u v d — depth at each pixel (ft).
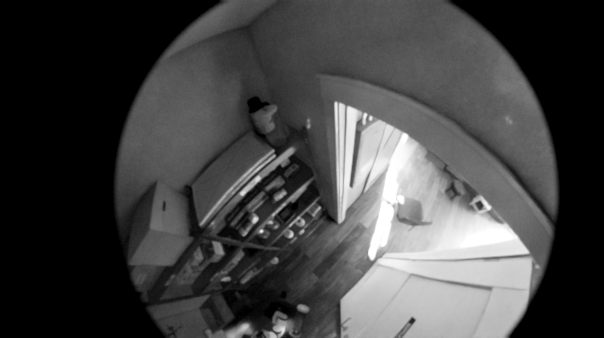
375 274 4.894
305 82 1.388
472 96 0.412
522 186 0.363
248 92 1.823
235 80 1.451
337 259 6.442
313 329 4.253
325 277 6.001
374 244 6.725
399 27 0.379
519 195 0.400
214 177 1.897
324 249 6.706
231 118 1.919
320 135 2.227
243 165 1.971
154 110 0.643
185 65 0.653
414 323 1.283
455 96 0.499
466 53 0.268
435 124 0.725
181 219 1.356
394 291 2.612
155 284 0.865
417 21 0.292
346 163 2.636
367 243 6.773
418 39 0.381
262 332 1.955
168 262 1.038
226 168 1.960
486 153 0.501
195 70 0.817
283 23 0.693
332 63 0.932
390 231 7.000
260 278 5.468
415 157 9.516
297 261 6.399
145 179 0.904
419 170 8.903
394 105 0.873
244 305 4.923
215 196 1.703
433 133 0.789
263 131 2.349
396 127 1.029
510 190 0.455
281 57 1.192
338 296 5.497
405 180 8.508
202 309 3.806
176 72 0.615
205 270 2.220
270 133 2.483
